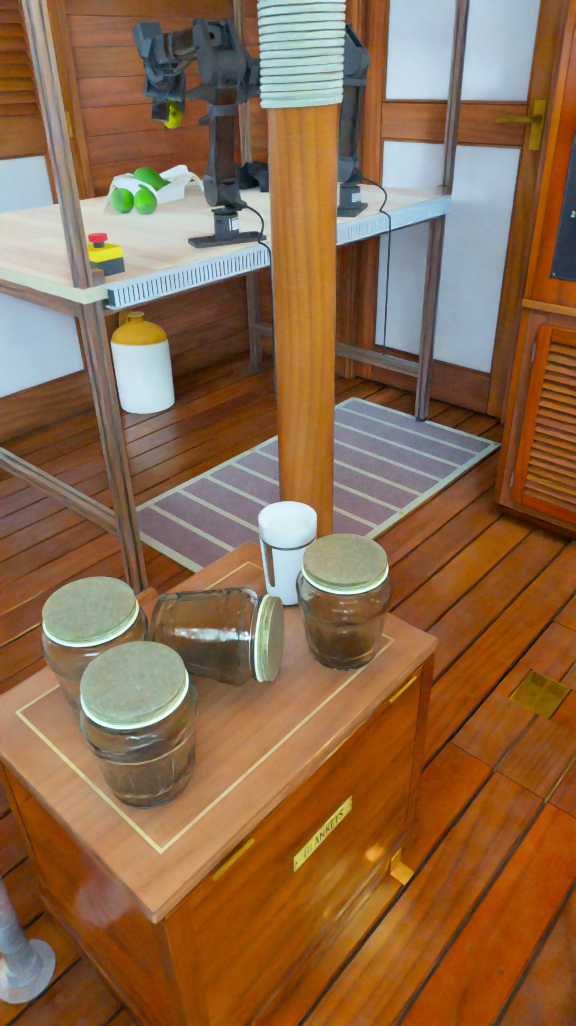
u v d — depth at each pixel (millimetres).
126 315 2786
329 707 942
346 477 2399
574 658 1668
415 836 1281
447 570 1961
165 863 763
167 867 760
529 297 1806
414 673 1025
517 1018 1048
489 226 2475
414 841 1287
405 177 2611
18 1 2206
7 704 958
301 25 838
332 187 959
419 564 1987
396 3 2375
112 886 828
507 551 2030
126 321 2799
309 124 900
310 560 945
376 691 964
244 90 2004
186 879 749
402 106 2497
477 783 1387
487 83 2286
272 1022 1050
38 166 2426
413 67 2425
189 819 807
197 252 1693
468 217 2513
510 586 1897
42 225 2016
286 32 849
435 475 2398
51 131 1289
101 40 2427
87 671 780
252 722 923
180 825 801
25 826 1032
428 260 2436
